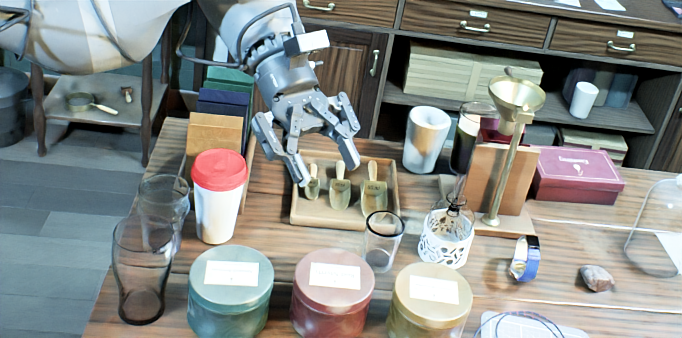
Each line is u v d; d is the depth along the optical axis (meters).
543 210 1.514
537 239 1.299
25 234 2.426
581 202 1.557
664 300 1.346
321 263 1.157
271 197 1.399
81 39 0.895
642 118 2.991
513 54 2.900
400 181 1.513
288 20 0.988
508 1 2.546
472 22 2.604
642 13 2.660
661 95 2.910
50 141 2.858
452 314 1.114
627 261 1.422
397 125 3.191
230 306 1.056
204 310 1.069
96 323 1.086
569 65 3.191
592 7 2.622
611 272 1.386
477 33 2.627
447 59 2.768
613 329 1.261
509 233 1.411
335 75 2.675
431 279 1.169
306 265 1.148
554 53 2.687
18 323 2.131
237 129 1.286
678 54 2.724
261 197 1.394
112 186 2.701
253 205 1.370
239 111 1.352
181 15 2.980
